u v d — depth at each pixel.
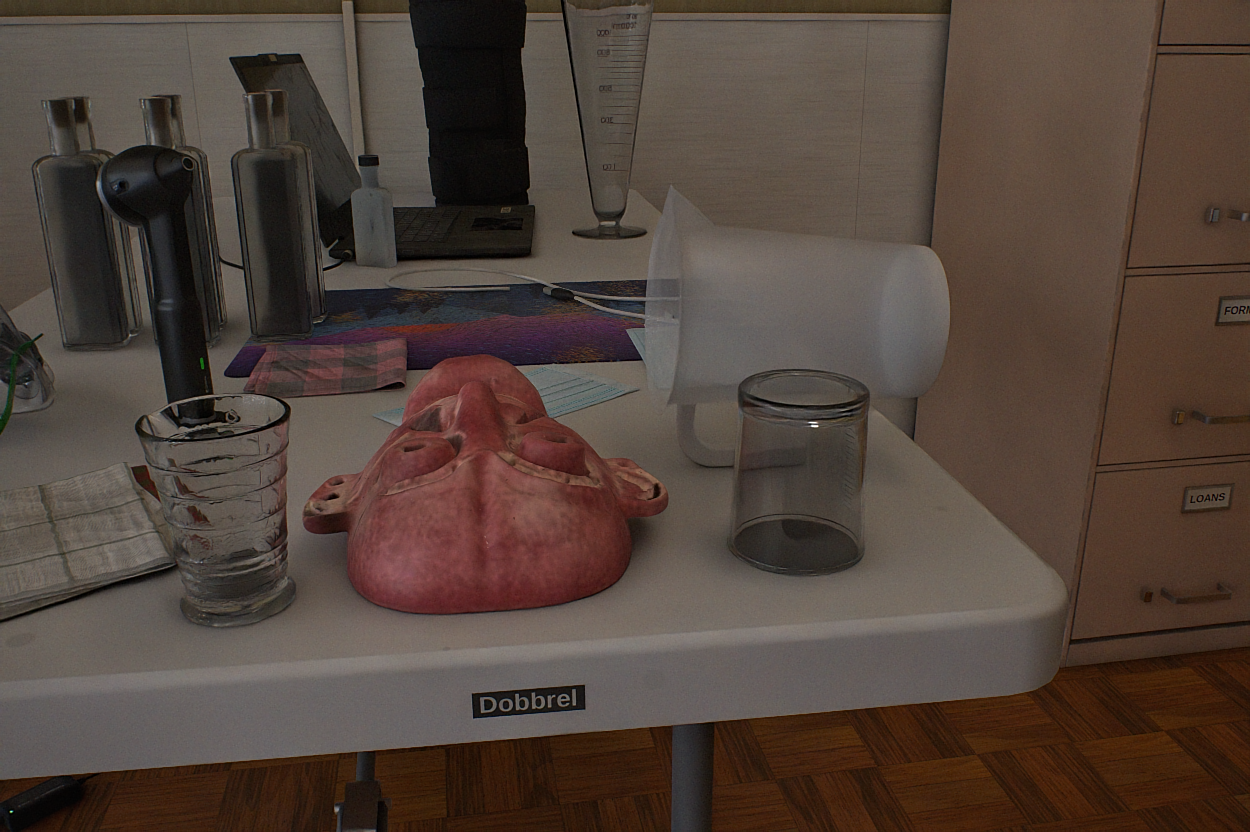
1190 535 1.735
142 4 1.803
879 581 0.529
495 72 1.636
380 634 0.483
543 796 1.481
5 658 0.464
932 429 2.197
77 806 1.460
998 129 1.864
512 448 0.542
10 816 1.401
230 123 1.881
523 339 0.955
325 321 1.020
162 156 0.670
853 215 2.131
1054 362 1.736
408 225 1.453
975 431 2.016
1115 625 1.768
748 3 1.972
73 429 0.742
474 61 1.619
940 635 0.496
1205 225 1.557
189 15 1.811
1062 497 1.737
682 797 0.587
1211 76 1.483
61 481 0.617
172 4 1.811
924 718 1.647
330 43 1.866
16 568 0.526
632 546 0.567
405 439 0.559
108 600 0.513
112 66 1.819
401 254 1.303
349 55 1.865
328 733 0.469
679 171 2.043
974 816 1.437
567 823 1.429
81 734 0.453
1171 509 1.711
